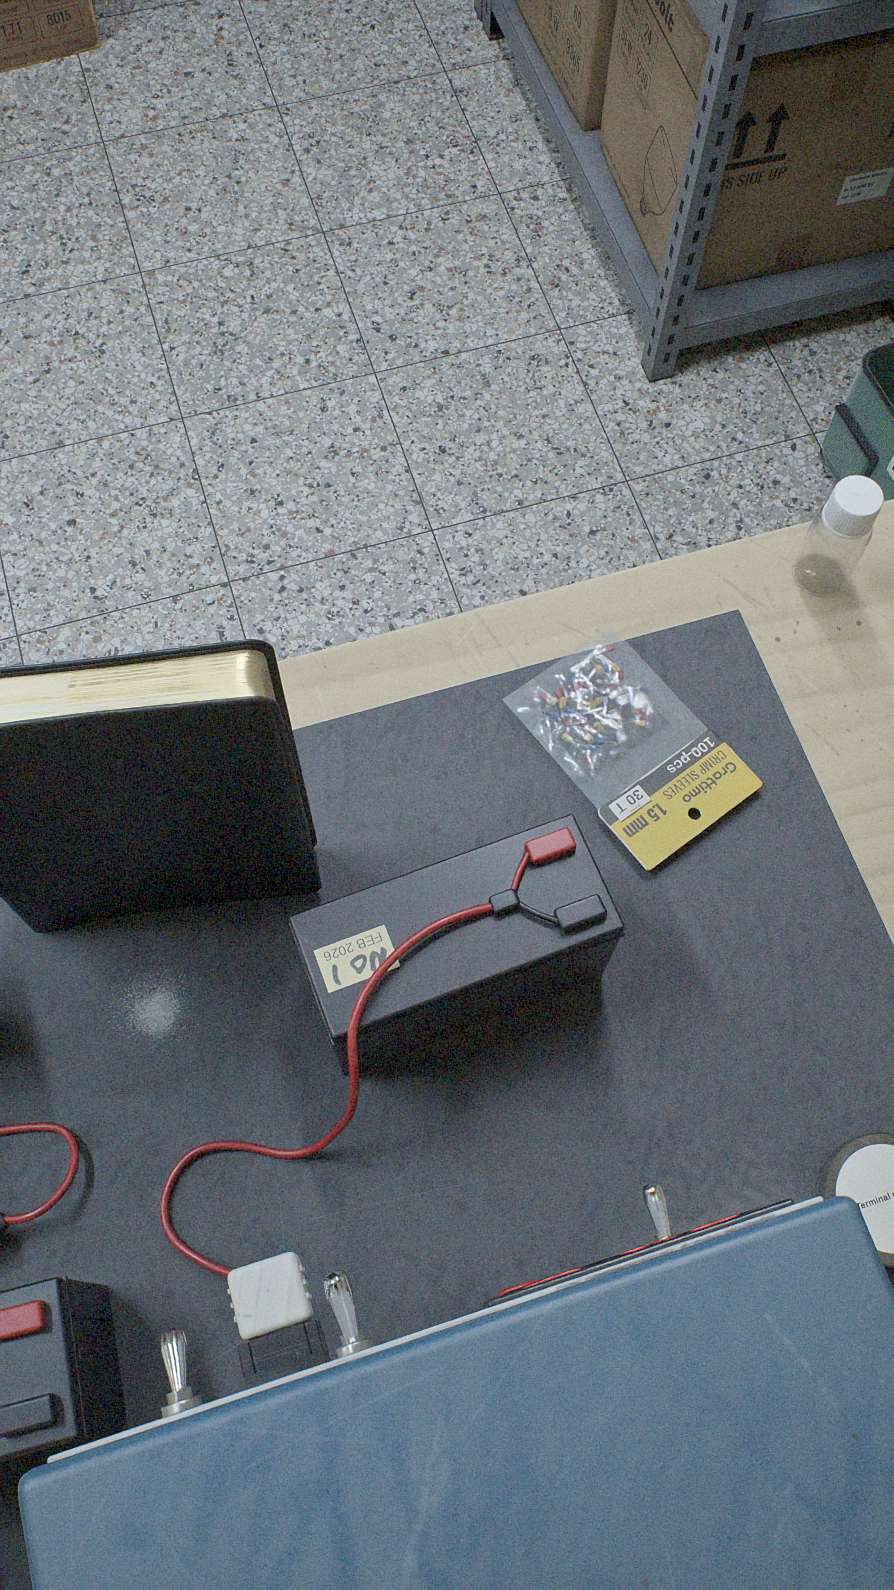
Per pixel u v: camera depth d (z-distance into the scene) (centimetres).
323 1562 33.7
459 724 76.5
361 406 193.2
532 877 62.8
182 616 178.4
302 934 61.5
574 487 187.9
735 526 185.6
